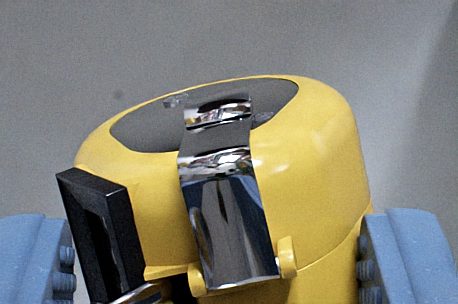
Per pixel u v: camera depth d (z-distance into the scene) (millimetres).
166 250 173
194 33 272
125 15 273
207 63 274
